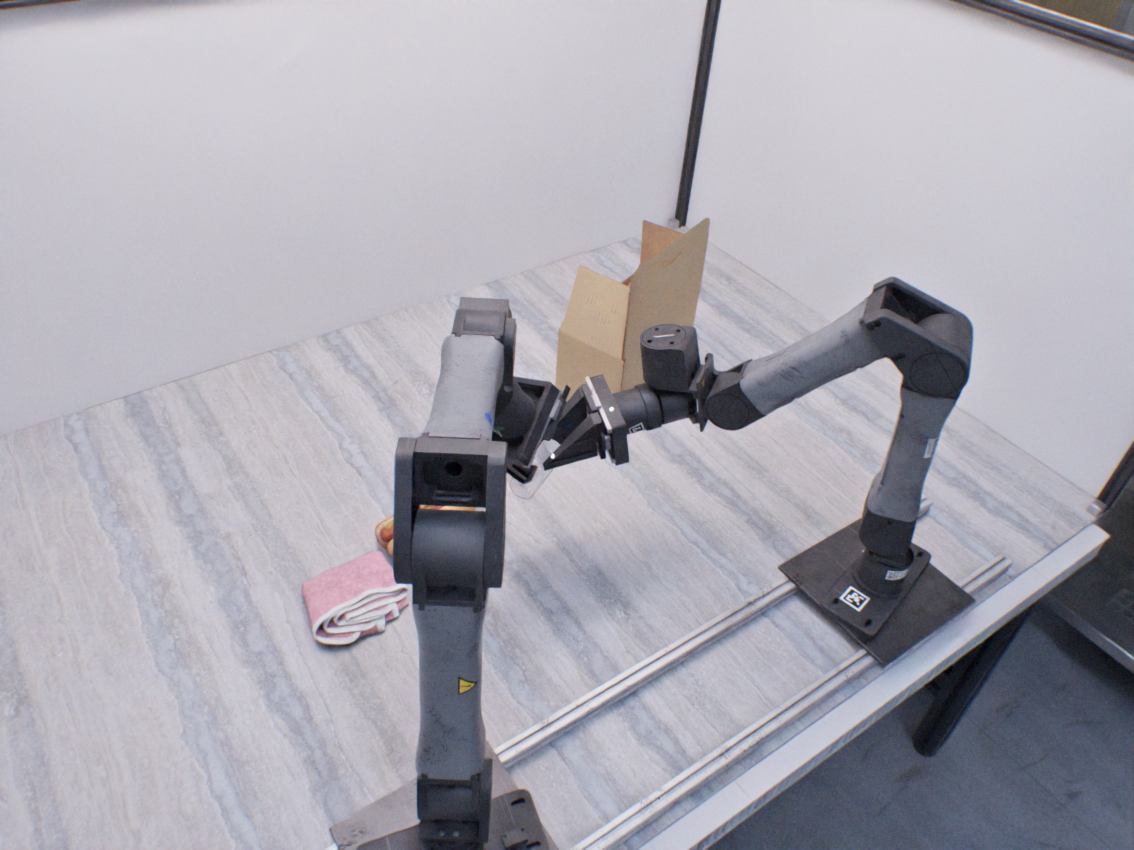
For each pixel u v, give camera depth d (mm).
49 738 998
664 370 1079
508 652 1115
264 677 1070
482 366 809
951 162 1387
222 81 1250
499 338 845
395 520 693
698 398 1086
